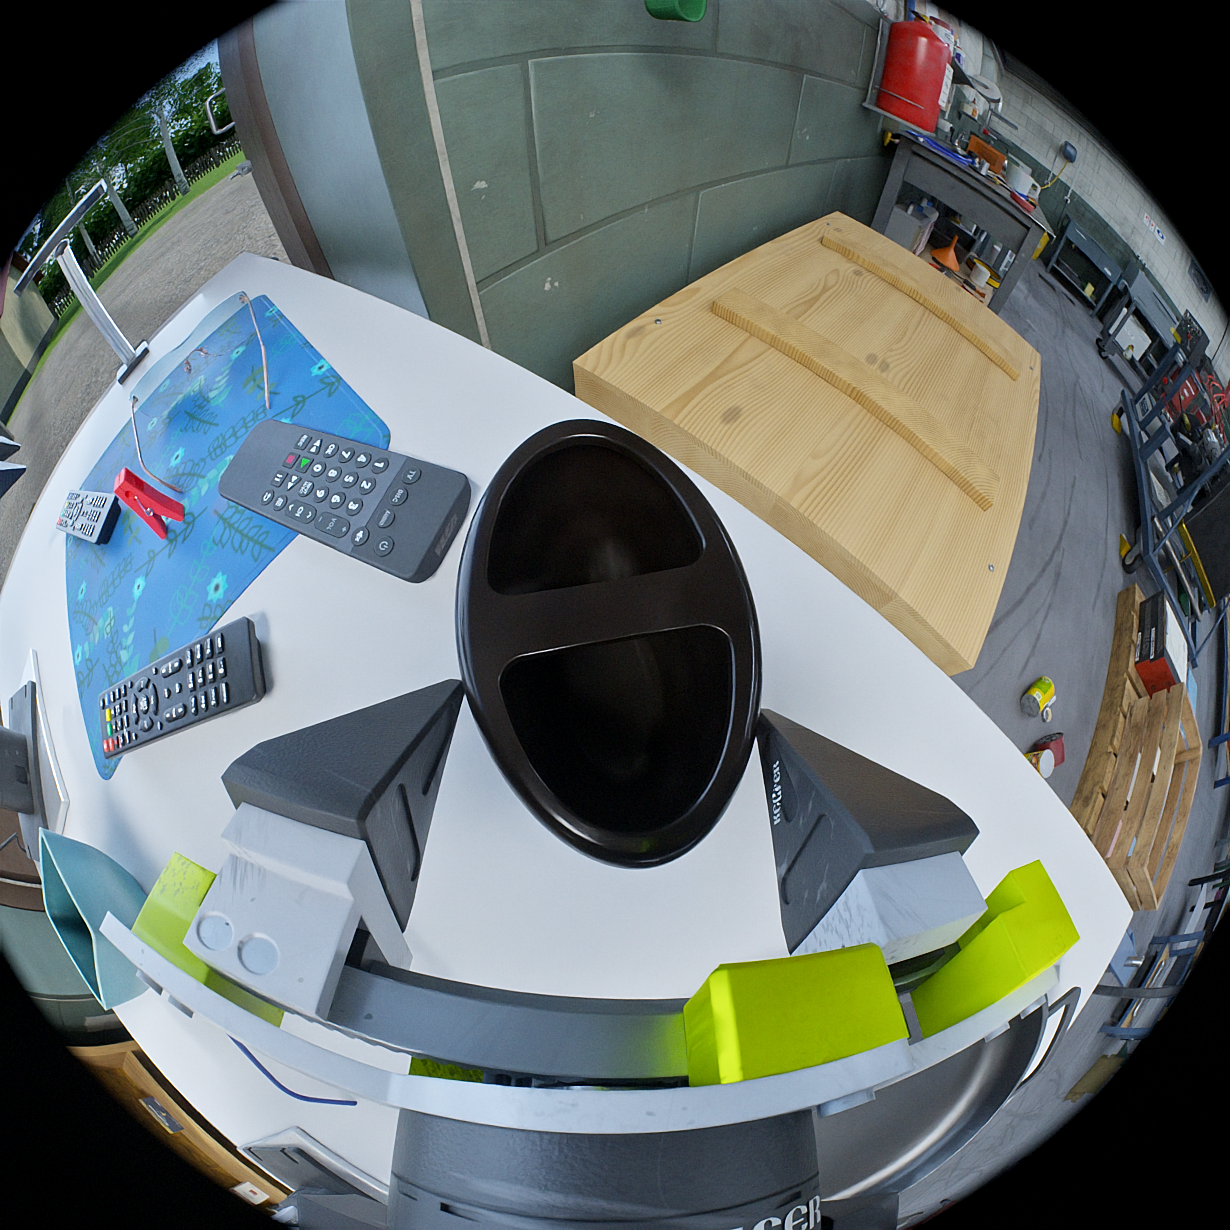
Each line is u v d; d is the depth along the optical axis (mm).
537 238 390
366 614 220
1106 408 1455
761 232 689
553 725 179
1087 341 1735
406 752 75
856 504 461
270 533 234
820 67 309
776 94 358
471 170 269
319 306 309
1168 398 800
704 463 512
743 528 232
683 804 118
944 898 51
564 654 206
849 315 570
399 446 251
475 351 275
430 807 88
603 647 207
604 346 531
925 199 950
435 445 250
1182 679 654
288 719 203
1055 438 1301
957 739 196
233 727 201
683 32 197
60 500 270
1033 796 182
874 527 452
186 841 178
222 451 258
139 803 181
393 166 217
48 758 170
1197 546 670
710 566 111
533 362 546
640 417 526
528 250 396
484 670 104
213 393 282
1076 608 1059
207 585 225
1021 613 1057
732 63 269
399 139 197
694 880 182
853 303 582
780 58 273
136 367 329
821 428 492
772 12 160
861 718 202
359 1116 124
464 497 222
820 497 463
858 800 71
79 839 162
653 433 534
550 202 358
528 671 165
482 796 194
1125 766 705
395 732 81
